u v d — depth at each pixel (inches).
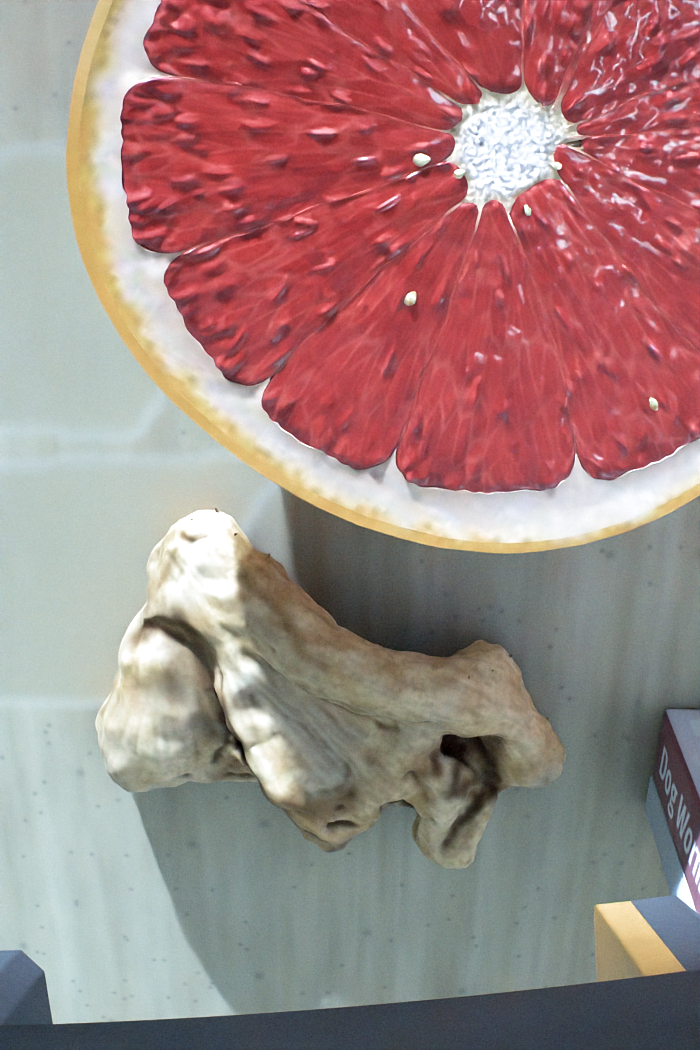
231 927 12.07
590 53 7.65
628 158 7.88
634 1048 2.53
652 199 7.97
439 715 10.17
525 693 10.62
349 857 11.79
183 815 11.62
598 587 10.84
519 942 12.16
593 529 8.75
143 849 11.75
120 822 11.65
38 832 11.69
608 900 12.00
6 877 11.87
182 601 10.22
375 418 8.46
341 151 7.86
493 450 8.54
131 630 10.53
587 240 8.06
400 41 7.63
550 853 11.79
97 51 7.63
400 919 12.05
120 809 11.59
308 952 12.19
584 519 8.73
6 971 5.02
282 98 7.75
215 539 10.13
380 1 7.54
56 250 9.80
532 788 10.92
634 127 7.81
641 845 11.78
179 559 10.16
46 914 12.03
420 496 8.66
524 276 8.14
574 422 8.48
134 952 12.19
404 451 8.55
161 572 10.28
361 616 10.92
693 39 7.61
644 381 8.38
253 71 7.68
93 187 7.93
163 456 10.41
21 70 9.32
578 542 8.78
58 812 11.61
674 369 8.36
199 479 10.46
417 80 7.72
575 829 11.70
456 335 8.28
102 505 10.54
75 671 11.08
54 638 10.96
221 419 8.46
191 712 10.54
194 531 10.13
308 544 10.69
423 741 10.39
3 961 5.12
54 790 11.52
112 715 10.66
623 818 11.66
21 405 10.23
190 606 10.22
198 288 8.15
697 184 7.93
